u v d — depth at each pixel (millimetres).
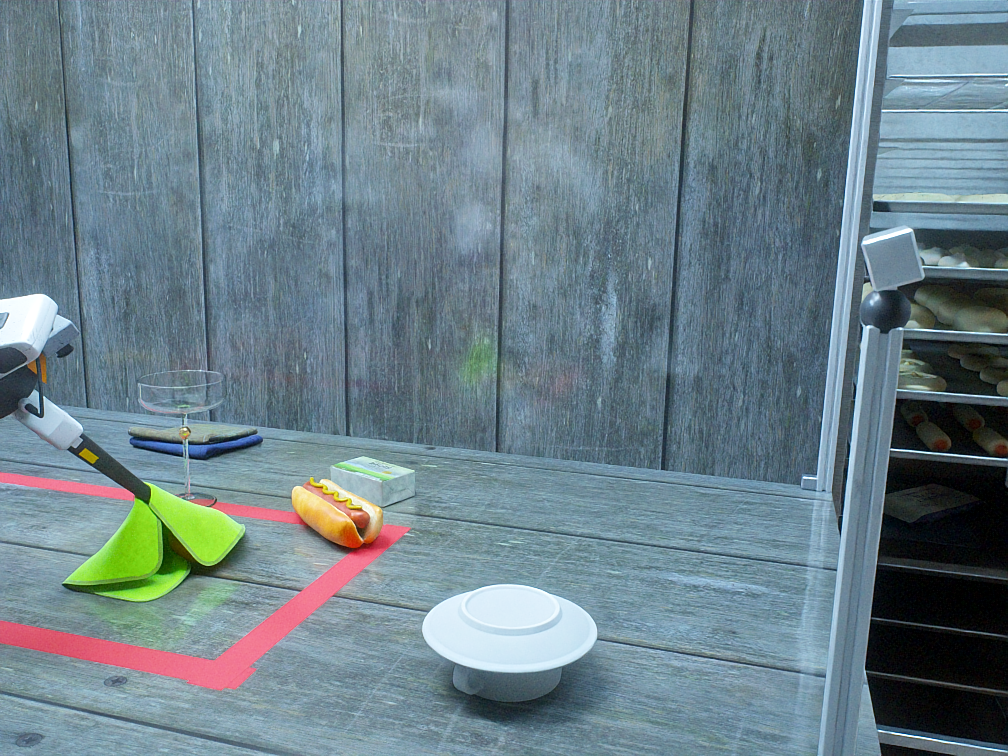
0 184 1576
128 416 1562
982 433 1615
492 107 1298
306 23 1356
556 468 1323
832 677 565
